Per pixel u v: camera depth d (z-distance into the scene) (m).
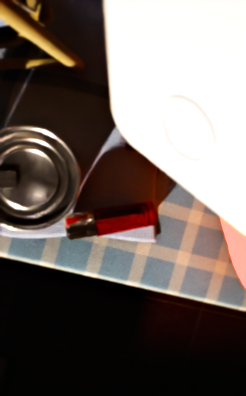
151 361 1.295
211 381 1.351
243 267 0.308
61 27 0.286
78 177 0.260
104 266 0.316
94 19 0.291
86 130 0.299
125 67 0.069
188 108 0.060
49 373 1.225
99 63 0.295
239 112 0.051
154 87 0.065
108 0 0.062
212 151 0.061
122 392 1.285
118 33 0.065
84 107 0.297
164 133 0.070
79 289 1.213
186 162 0.070
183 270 0.331
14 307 1.177
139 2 0.056
